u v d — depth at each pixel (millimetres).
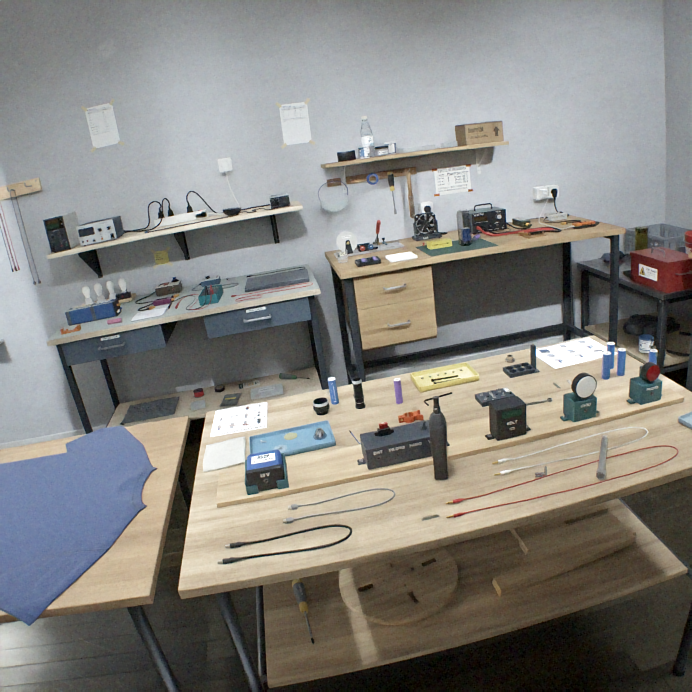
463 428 1221
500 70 2827
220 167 2758
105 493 1180
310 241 3002
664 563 1232
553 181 3083
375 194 2966
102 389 3104
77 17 2431
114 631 1738
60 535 1045
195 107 2676
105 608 869
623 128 3031
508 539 1430
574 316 3401
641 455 1027
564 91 2911
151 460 1306
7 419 3073
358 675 1483
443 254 2540
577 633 1483
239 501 1089
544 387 1366
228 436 1372
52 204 2721
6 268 2788
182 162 2760
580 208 3163
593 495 945
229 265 2980
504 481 1033
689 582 1559
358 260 2610
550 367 1468
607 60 2880
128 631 1734
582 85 2912
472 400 1363
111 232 2555
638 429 1114
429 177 2976
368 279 2536
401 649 1152
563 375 1411
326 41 2658
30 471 1315
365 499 1051
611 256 2706
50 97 2540
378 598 1290
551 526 1404
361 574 1377
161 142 2709
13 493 1221
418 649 1145
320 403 1433
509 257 3202
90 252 2768
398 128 2863
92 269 2769
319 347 2609
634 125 3034
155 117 2662
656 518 1863
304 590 1337
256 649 1618
